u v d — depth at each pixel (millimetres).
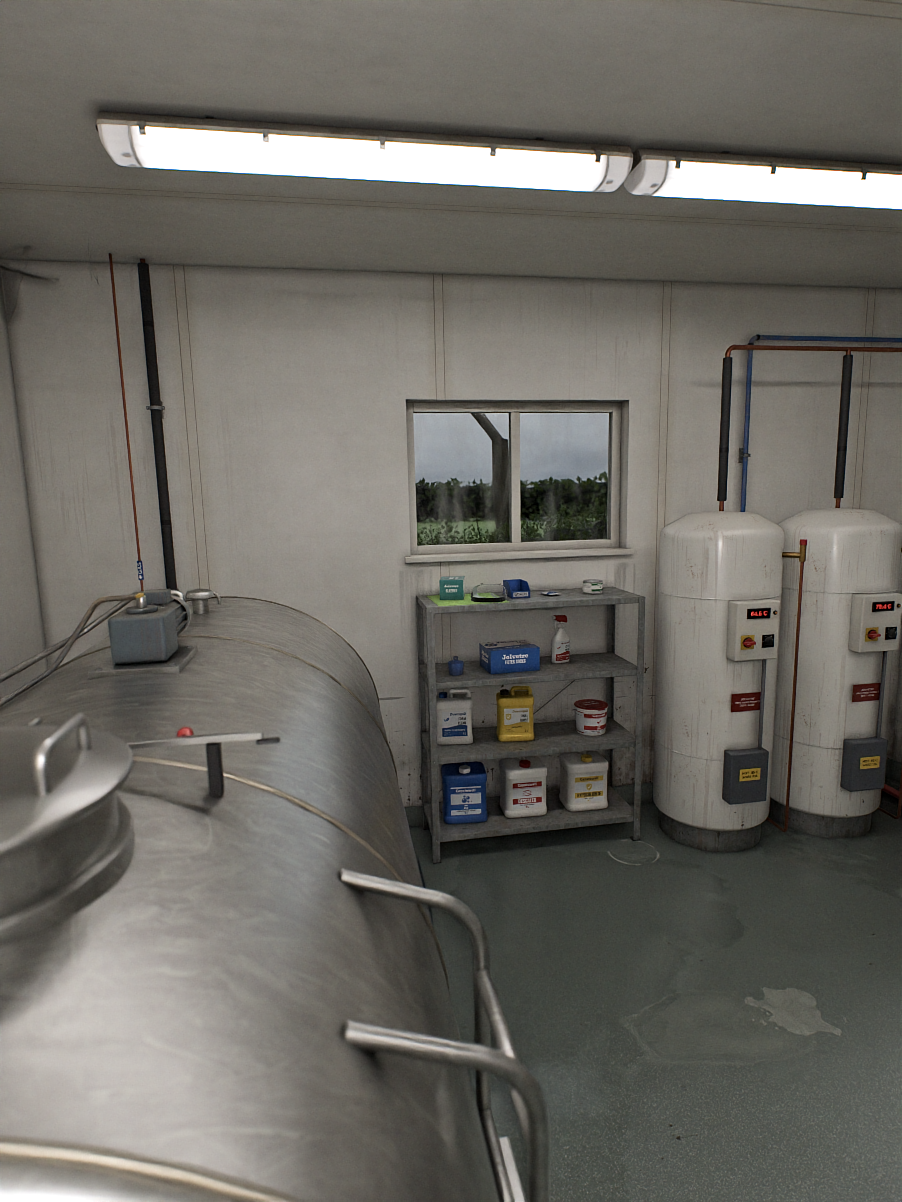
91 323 3191
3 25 1574
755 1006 2468
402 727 3760
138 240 2897
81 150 2143
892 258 3340
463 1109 921
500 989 2580
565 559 3774
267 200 2534
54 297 3148
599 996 2533
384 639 3667
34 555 3299
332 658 2653
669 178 2213
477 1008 1215
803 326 3805
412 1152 728
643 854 3511
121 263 3174
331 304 3361
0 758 891
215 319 3280
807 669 3534
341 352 3403
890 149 2249
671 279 3599
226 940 836
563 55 1727
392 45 1674
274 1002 780
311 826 1234
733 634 3246
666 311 3657
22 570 3163
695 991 2548
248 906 918
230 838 1060
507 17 1584
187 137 1946
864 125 2095
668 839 3655
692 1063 2230
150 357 3172
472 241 2992
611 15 1585
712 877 3290
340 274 3346
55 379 3201
